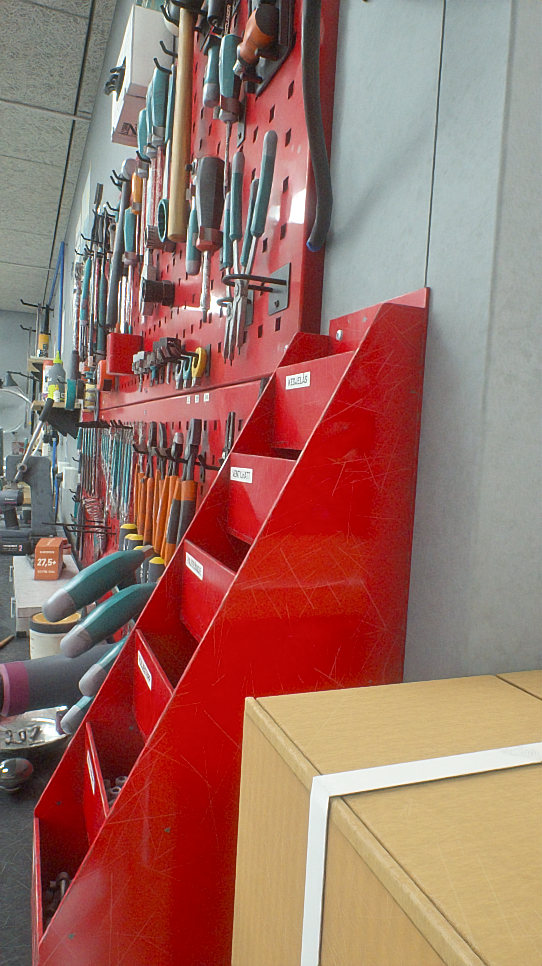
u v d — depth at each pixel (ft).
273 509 1.129
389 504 1.212
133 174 3.781
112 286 4.025
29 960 1.820
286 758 0.783
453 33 1.165
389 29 1.376
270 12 1.717
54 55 7.028
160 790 1.094
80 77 7.542
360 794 0.686
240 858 0.925
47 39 6.745
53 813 1.428
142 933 1.102
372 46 1.444
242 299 1.712
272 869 0.812
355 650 1.210
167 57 3.470
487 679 1.060
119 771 1.474
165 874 1.109
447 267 1.161
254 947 0.863
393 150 1.347
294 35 1.726
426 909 0.517
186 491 2.361
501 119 1.039
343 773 0.717
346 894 0.632
